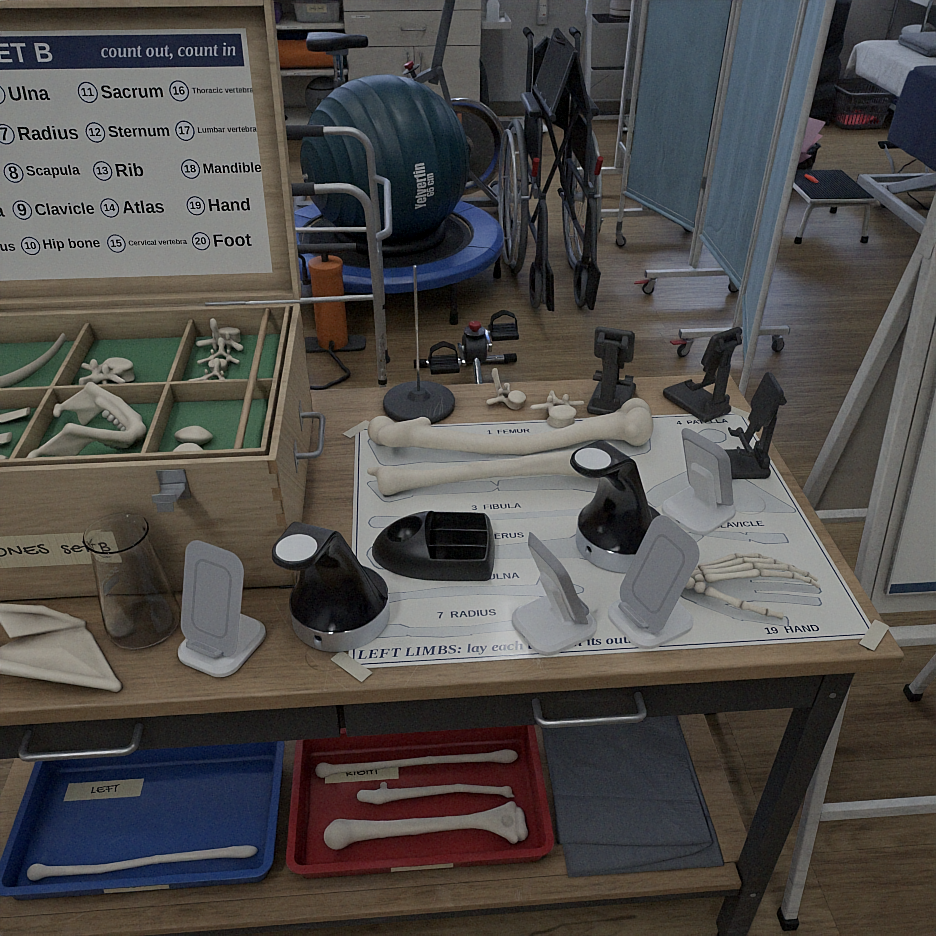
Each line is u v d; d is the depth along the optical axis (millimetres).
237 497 1035
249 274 1331
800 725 1180
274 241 1312
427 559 1127
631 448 1377
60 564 1075
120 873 1422
